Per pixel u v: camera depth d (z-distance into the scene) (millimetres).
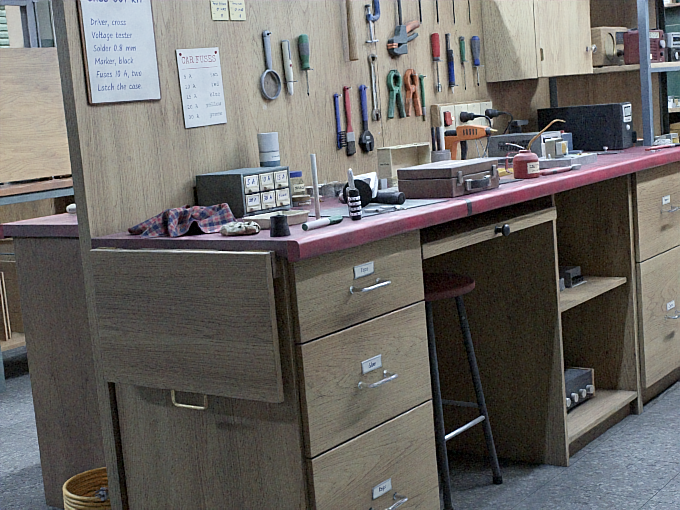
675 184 3803
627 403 3540
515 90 4047
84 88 2429
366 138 3264
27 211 7011
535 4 3710
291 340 2159
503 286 3209
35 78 4908
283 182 2731
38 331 3121
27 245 3088
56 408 3129
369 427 2346
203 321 2231
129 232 2467
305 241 2108
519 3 3745
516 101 4055
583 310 3674
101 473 2903
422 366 2511
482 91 3851
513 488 3049
